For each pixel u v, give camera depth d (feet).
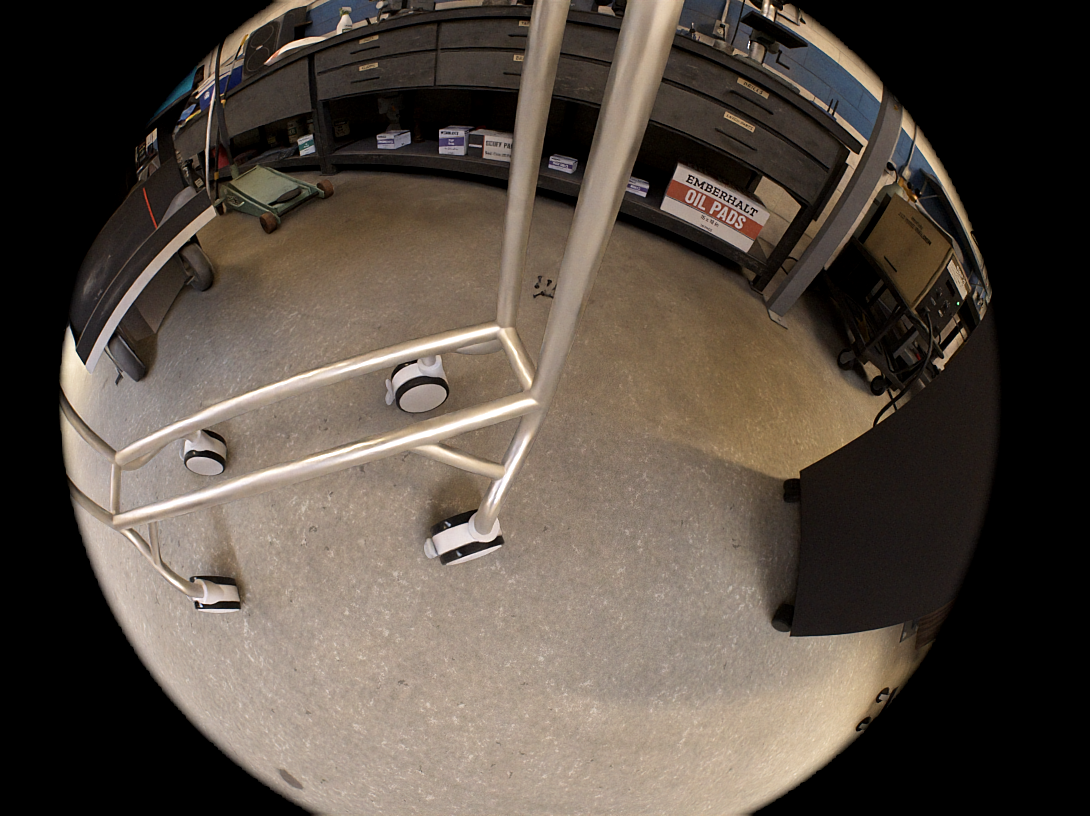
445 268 2.802
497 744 0.997
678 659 1.346
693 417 2.281
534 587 1.542
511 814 0.644
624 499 1.877
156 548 0.602
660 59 0.258
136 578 0.715
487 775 0.851
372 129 4.727
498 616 1.432
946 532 0.405
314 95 2.682
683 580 1.626
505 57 2.139
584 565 1.637
